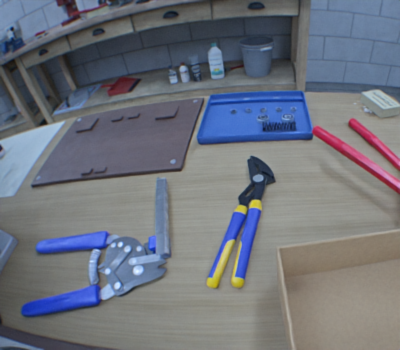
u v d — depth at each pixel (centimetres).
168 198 33.1
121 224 30.3
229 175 35.8
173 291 25.5
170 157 36.9
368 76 218.8
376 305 24.8
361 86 222.2
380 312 24.4
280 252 21.8
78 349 19.0
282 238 29.9
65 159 37.3
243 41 161.6
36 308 21.4
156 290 25.4
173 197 33.2
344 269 27.3
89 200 32.6
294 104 47.0
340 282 26.4
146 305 24.4
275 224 31.0
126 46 171.5
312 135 40.2
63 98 194.6
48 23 130.8
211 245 29.1
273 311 24.8
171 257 27.9
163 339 22.4
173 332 22.9
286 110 45.6
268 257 28.4
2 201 32.2
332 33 184.7
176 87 164.5
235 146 39.6
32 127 160.5
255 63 162.1
